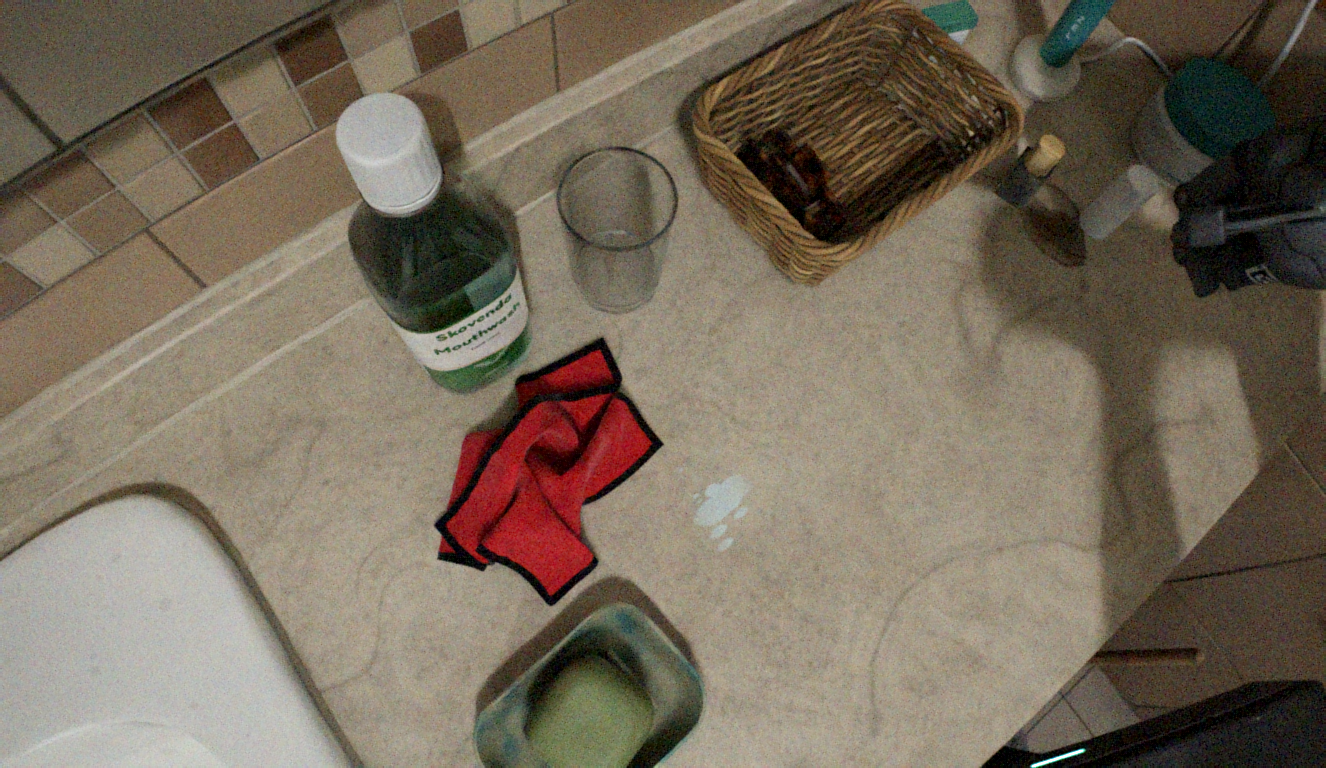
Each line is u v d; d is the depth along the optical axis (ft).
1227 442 1.648
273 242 1.367
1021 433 1.619
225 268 1.337
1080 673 4.194
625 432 1.508
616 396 1.499
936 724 1.409
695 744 1.371
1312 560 2.489
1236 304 1.777
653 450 1.541
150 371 1.338
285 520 1.453
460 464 1.473
